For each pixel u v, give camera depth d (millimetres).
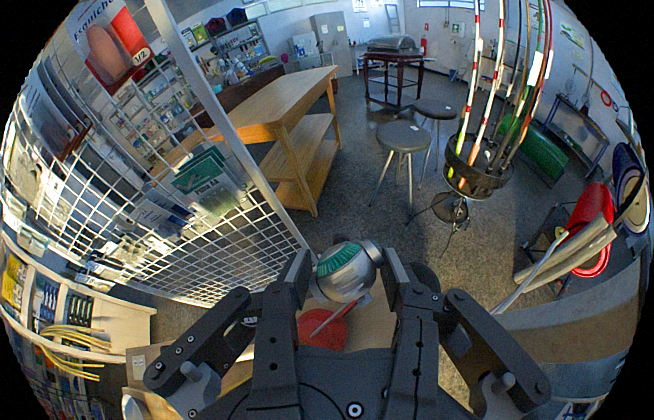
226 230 1627
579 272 349
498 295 795
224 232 1619
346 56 3378
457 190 684
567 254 391
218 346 53
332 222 1398
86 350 431
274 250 1379
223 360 54
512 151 403
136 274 447
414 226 1218
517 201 1065
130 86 1973
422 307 56
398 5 2377
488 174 513
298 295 84
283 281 87
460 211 871
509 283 801
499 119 458
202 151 254
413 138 778
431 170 1465
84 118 85
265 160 1296
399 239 1195
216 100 204
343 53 3293
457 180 697
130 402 167
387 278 92
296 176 1061
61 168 114
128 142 3002
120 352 694
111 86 84
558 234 676
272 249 1388
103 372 874
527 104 1513
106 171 2266
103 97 1645
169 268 1556
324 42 2955
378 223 1302
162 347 242
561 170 784
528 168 1193
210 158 211
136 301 1421
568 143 961
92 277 246
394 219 1288
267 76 2389
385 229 1262
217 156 234
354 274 86
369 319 266
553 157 826
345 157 1802
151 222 257
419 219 1238
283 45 3006
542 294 648
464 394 563
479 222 1090
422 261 1072
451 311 55
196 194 249
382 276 106
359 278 86
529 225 927
